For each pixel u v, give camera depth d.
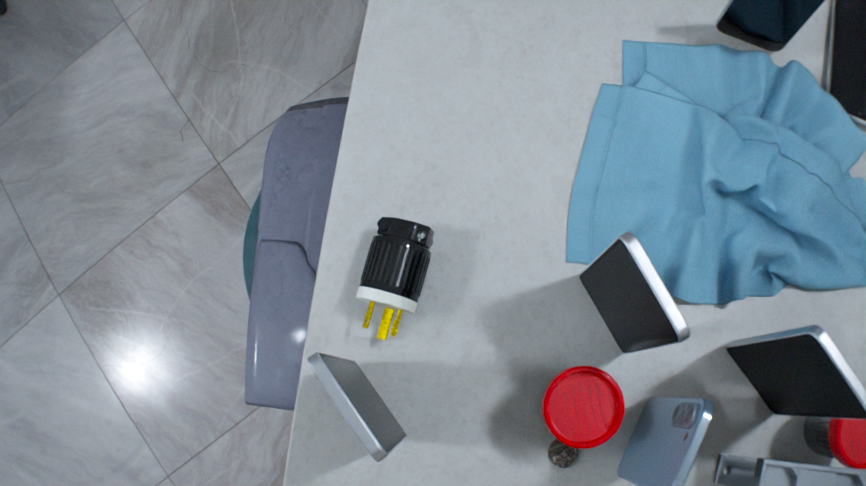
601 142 0.618
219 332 1.367
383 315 0.586
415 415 0.581
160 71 1.484
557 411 0.510
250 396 0.812
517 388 0.582
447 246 0.608
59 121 1.474
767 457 0.561
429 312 0.598
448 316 0.596
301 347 0.793
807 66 0.628
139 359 1.363
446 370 0.588
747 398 0.571
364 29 0.651
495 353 0.589
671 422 0.473
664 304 0.424
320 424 0.583
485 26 0.647
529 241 0.606
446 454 0.574
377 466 0.574
